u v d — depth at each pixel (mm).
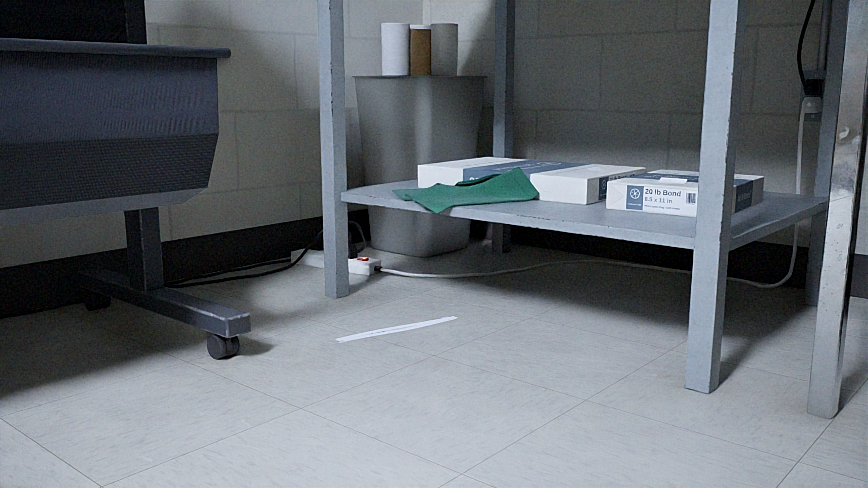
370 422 1103
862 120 1029
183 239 1920
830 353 1097
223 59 1946
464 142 2193
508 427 1087
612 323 1568
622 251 2135
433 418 1116
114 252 1787
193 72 1179
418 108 2054
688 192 1388
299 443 1037
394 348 1416
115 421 1105
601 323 1567
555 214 1418
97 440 1045
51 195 1079
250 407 1154
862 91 1023
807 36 1758
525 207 1501
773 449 1021
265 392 1211
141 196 1198
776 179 1847
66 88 1039
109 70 1080
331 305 1695
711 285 1175
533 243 2324
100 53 1061
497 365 1330
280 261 2100
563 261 2095
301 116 2157
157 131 1150
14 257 1625
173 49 1138
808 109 1706
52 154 1047
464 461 988
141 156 1150
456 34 2174
